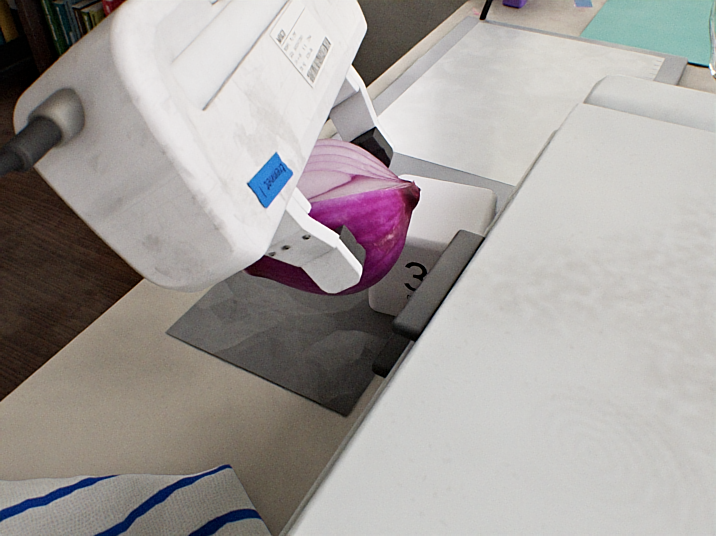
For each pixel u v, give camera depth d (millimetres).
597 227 265
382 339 405
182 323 417
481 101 600
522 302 235
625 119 326
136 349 403
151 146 175
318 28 284
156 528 301
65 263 1611
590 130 319
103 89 172
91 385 383
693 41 700
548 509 178
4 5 2243
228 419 365
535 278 244
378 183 300
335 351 398
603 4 784
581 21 749
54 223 1727
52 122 168
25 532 303
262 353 398
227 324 416
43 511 310
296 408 369
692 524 175
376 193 273
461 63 656
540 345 221
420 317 235
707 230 263
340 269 253
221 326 415
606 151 306
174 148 175
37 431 361
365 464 189
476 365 215
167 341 407
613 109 341
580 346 220
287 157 224
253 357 396
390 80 653
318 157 306
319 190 302
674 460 189
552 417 200
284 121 232
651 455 190
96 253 1637
